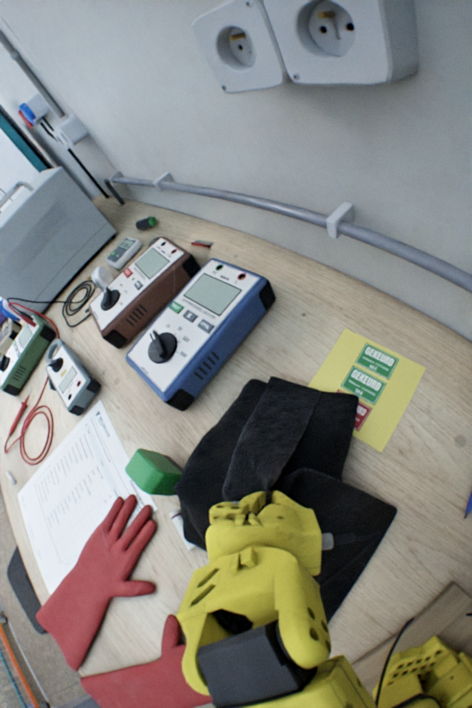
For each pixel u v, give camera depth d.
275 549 0.108
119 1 0.134
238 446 0.267
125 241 0.594
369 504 0.226
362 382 0.288
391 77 0.087
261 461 0.239
